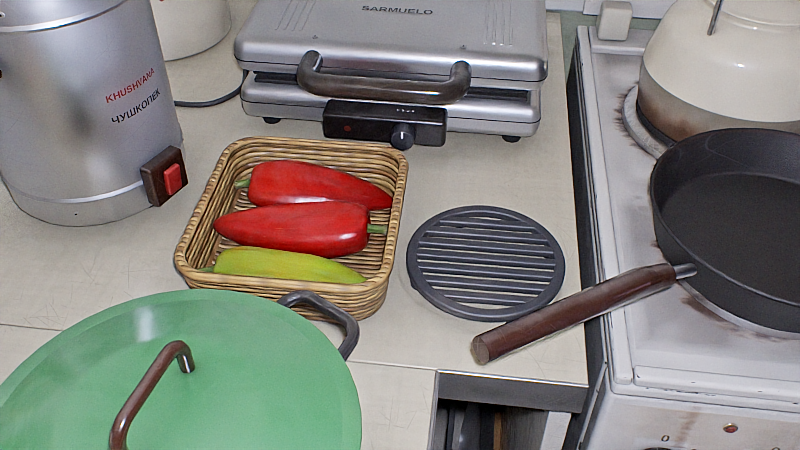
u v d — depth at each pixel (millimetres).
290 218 609
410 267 598
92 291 601
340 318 468
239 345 416
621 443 606
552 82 842
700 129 711
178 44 860
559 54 889
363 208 618
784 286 591
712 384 539
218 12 884
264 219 611
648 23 977
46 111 558
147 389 356
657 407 568
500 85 697
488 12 741
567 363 551
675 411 569
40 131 569
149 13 593
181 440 366
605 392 574
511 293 602
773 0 671
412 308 590
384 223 656
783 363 564
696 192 677
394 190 677
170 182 635
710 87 685
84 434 369
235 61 871
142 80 595
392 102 724
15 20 509
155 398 383
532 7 751
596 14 916
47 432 373
